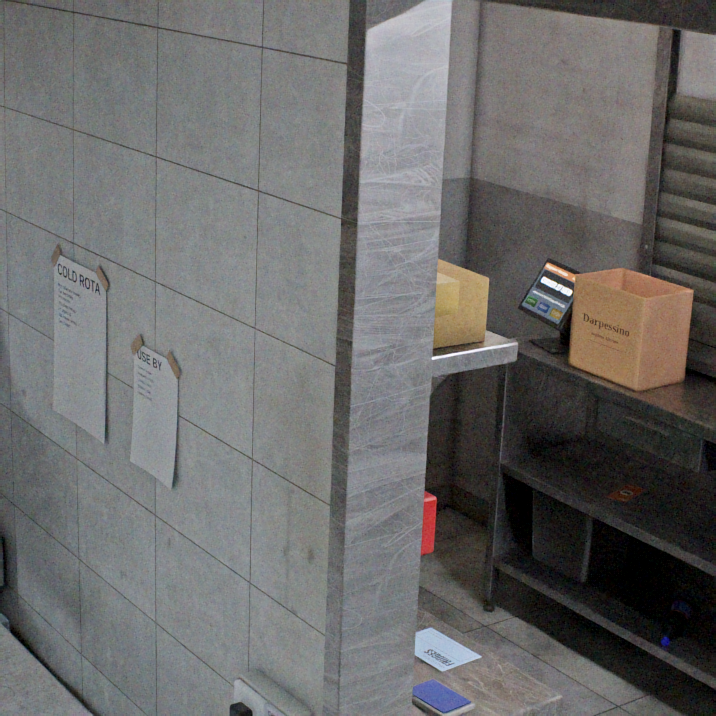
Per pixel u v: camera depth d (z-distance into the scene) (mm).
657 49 4517
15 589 3145
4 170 2877
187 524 2468
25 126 2770
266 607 2299
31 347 2887
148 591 2624
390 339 2034
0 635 2837
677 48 4511
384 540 2126
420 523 2157
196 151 2274
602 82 4797
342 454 2056
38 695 2635
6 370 3007
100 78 2497
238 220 2203
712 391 4316
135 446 2566
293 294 2112
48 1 2621
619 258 4852
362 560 2112
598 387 4350
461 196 5391
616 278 4527
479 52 5254
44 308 2811
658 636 4389
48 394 2852
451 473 5726
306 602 2203
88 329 2662
